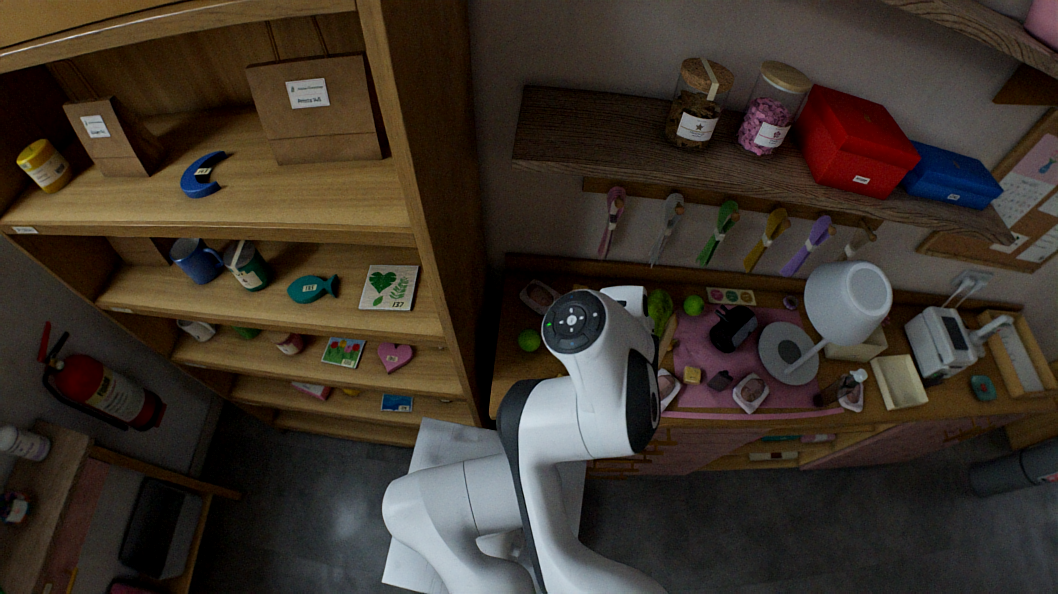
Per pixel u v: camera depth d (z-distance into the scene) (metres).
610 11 0.571
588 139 0.608
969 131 0.635
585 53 0.635
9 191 0.517
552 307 0.432
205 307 0.768
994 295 1.104
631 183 0.852
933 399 0.976
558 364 0.995
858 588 1.414
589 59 0.644
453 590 0.462
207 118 0.660
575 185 0.890
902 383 1.001
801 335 1.054
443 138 0.531
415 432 1.635
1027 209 0.756
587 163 0.576
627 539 1.555
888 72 0.578
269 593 1.314
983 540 1.483
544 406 0.432
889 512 1.597
